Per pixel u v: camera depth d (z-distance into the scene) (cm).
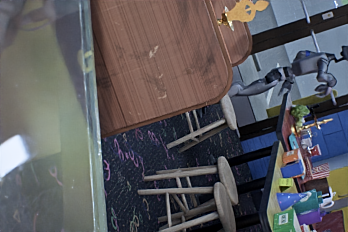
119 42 171.7
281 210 432.1
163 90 172.2
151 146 514.5
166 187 519.4
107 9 170.7
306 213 465.9
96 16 171.3
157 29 169.8
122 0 169.8
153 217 472.7
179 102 172.2
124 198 432.7
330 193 561.0
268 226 381.6
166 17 169.0
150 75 172.0
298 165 478.1
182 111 173.4
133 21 170.3
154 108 173.3
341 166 791.4
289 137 566.4
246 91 671.3
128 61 172.2
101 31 171.8
